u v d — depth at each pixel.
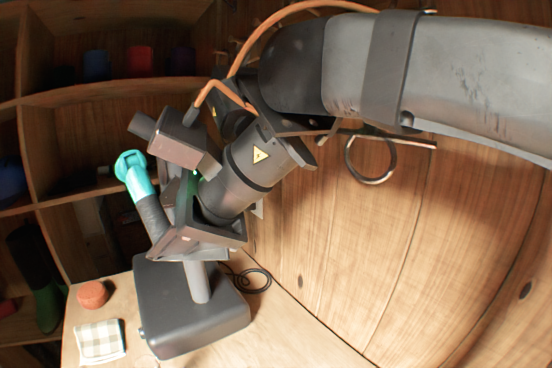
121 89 0.533
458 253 0.195
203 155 0.161
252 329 0.411
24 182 0.426
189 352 0.331
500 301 0.141
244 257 0.667
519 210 0.129
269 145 0.167
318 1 0.098
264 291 0.526
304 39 0.111
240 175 0.185
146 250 1.826
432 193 0.219
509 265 0.137
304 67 0.116
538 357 0.075
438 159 0.207
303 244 0.451
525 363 0.087
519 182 0.128
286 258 0.517
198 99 0.151
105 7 0.434
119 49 0.659
